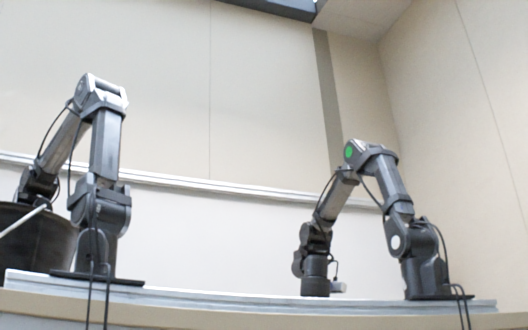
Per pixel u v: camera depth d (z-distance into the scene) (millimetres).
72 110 1043
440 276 956
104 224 874
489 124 2044
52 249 1144
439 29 2468
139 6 2529
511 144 1911
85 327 737
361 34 2920
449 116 2288
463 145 2165
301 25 2823
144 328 761
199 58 2472
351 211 2016
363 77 2791
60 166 1183
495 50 2087
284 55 2660
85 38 2324
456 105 2258
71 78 2189
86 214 860
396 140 2620
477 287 1904
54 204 1708
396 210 1088
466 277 1973
